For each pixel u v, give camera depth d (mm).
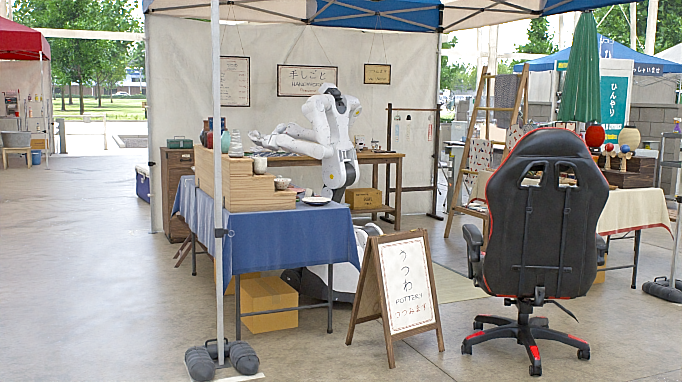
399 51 6318
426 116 6544
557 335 2966
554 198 2639
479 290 4020
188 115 5588
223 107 5702
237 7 5588
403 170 6546
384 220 6278
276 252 2960
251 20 5654
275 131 4168
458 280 4237
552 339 2976
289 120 5978
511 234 2694
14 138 10026
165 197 5214
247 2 5599
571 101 6228
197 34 5484
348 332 3072
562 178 4170
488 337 2981
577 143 2583
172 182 5078
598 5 4471
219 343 2819
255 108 5832
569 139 2578
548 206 2649
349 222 3088
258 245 2911
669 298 3834
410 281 2966
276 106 5890
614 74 7994
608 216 3765
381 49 6215
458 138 11305
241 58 5613
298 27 5850
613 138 8158
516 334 3008
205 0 5473
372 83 6158
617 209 3806
